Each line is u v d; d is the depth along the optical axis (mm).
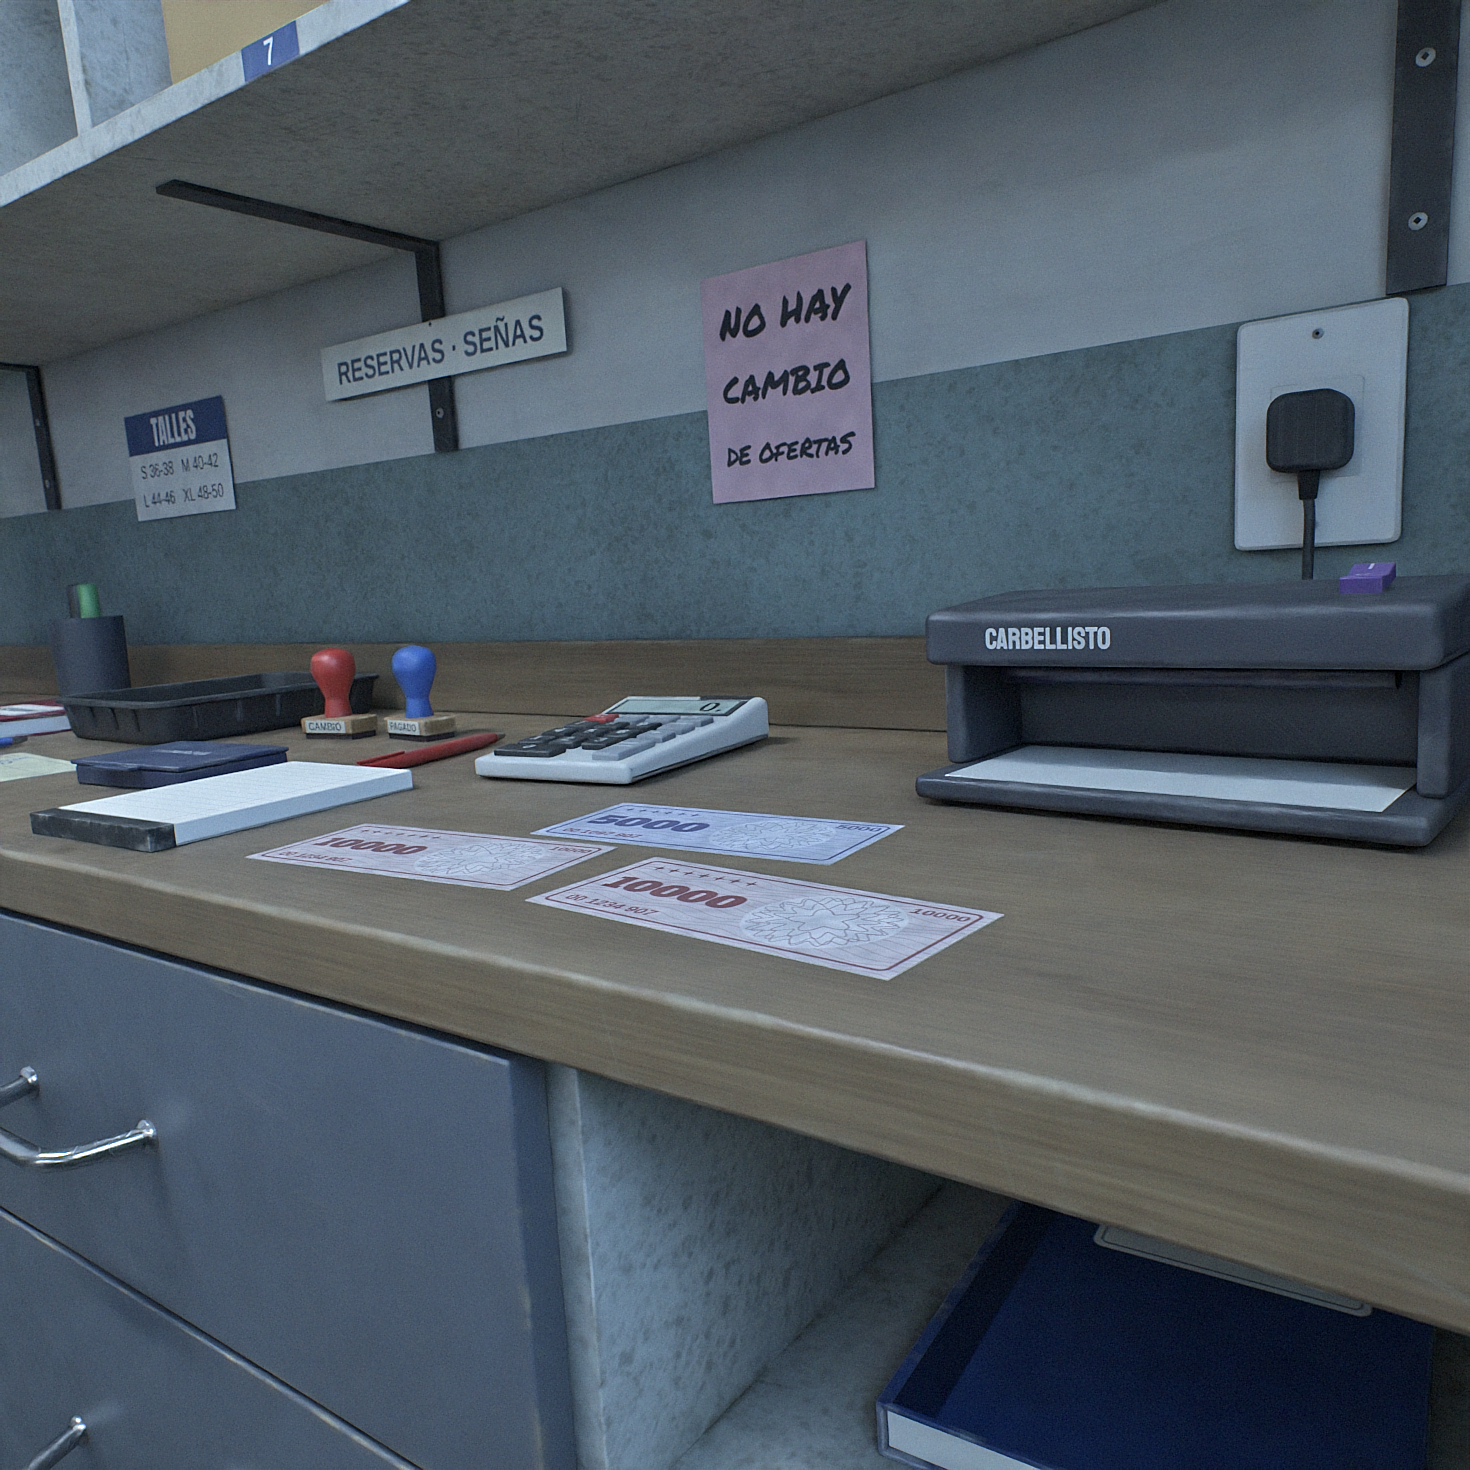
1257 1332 436
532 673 940
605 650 888
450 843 503
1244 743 515
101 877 494
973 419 705
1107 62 631
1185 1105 235
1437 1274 209
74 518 1379
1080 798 473
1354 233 576
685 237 808
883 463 745
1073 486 675
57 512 1400
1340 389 581
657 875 430
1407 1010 275
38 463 1408
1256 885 377
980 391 700
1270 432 580
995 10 603
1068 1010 285
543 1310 375
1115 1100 240
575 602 924
